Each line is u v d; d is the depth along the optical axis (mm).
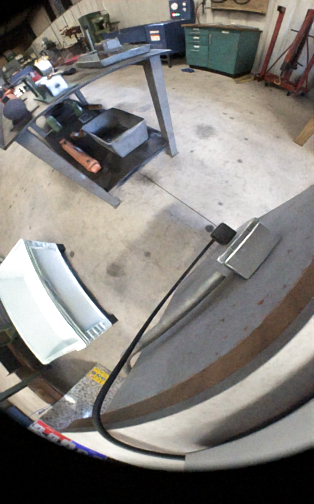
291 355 52
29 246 673
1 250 1023
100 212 1088
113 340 820
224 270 333
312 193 203
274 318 85
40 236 1053
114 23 1114
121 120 1003
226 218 1044
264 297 121
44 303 794
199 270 714
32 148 359
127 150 943
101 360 755
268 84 1496
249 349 74
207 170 1148
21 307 636
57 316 770
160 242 1016
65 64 523
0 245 1039
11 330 594
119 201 1086
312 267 96
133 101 1475
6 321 616
